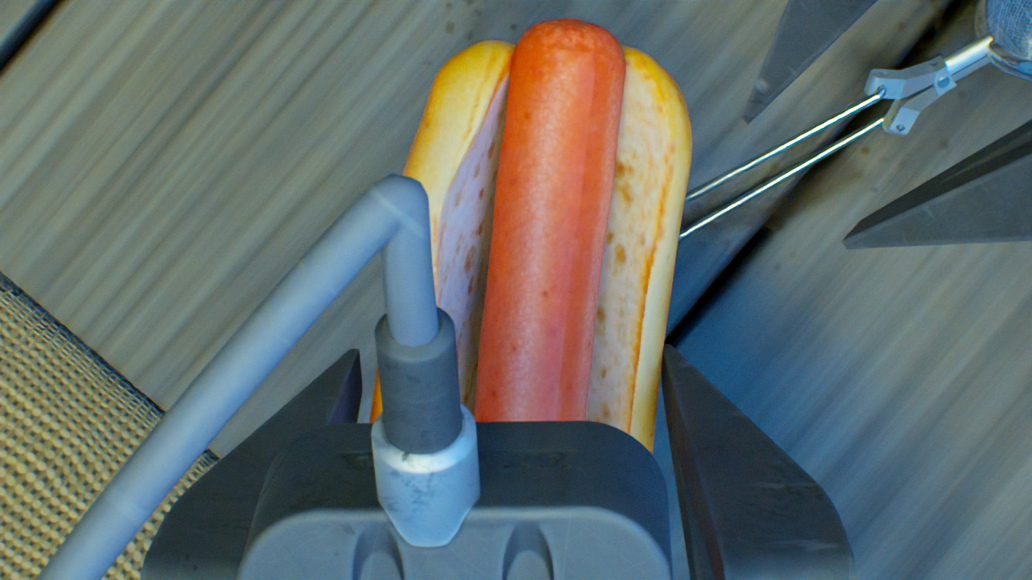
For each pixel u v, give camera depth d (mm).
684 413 427
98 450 588
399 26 586
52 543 588
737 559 384
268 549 280
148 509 250
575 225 425
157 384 590
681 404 430
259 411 589
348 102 587
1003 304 584
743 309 586
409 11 586
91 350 589
